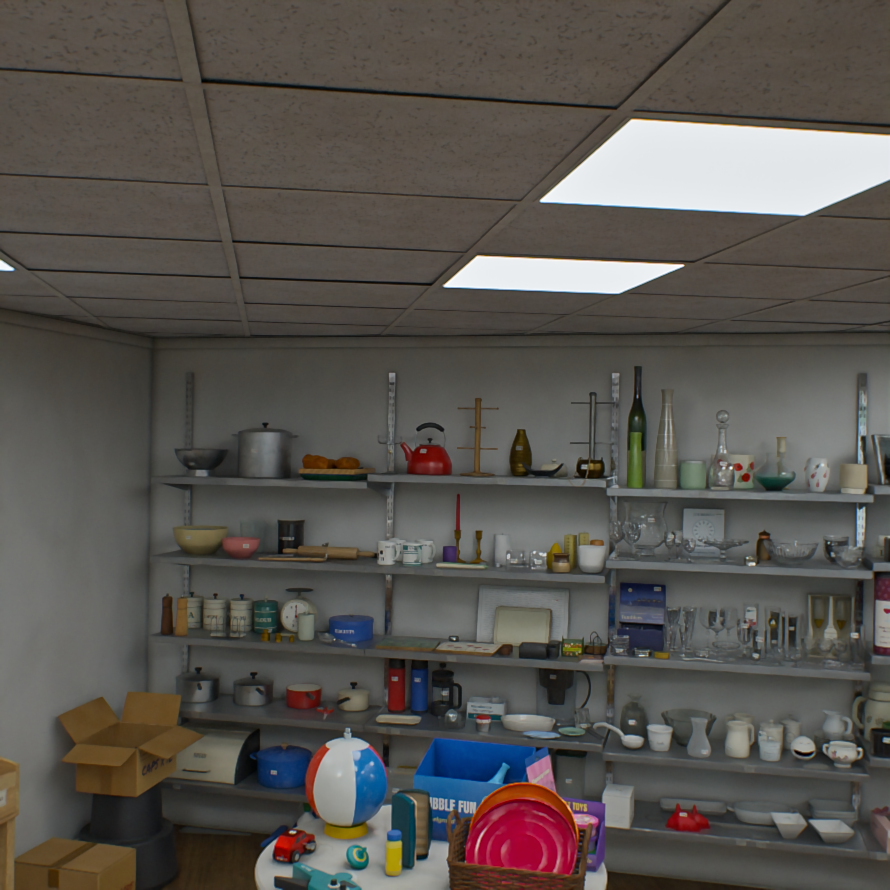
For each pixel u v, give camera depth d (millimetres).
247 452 4787
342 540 4990
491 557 4824
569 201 2144
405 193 2110
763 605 4547
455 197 2140
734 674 4574
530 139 1721
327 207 2246
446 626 4872
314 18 1242
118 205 2258
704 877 4600
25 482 4263
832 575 4140
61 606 4515
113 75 1452
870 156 1779
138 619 5131
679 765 4273
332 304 3856
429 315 4130
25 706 4286
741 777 4566
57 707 4499
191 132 1714
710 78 1422
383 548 4598
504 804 2728
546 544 4765
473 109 1576
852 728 4462
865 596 4451
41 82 1484
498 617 4758
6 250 2855
